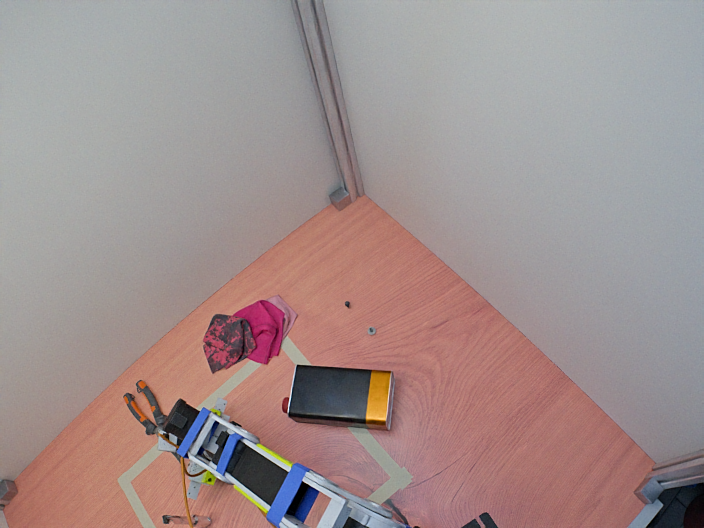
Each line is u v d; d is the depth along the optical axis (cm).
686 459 67.5
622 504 78.5
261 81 68.8
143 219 71.8
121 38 46.4
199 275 92.6
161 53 52.5
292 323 95.8
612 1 29.8
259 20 59.3
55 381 79.1
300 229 105.5
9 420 74.3
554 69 40.4
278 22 61.8
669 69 30.7
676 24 27.1
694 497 159.4
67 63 43.3
